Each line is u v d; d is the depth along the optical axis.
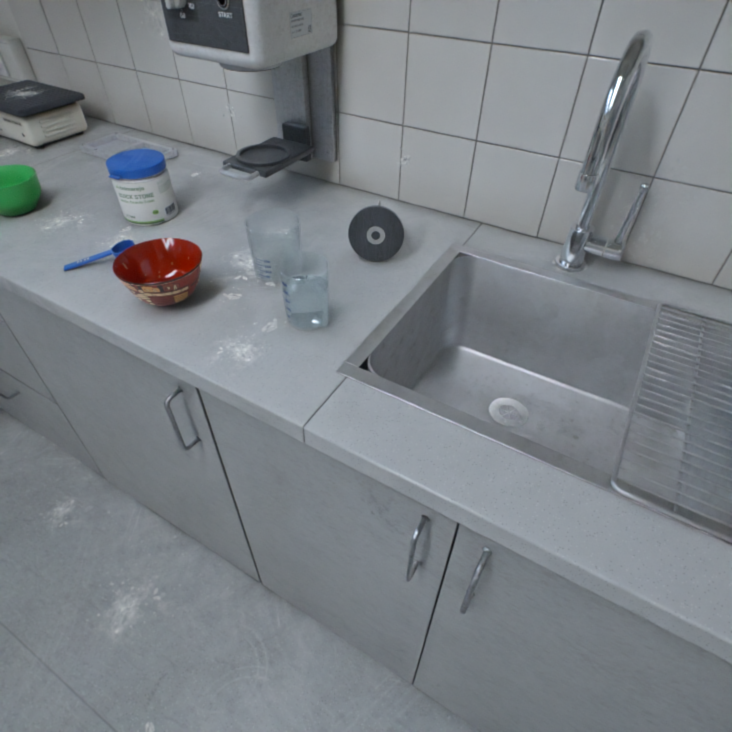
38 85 1.306
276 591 1.214
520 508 0.527
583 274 0.857
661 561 0.486
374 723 1.123
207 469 0.941
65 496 1.537
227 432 0.785
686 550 0.495
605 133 0.574
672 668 0.538
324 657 1.220
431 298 0.854
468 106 0.865
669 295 0.814
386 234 0.845
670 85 0.705
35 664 1.202
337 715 1.134
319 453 0.666
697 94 0.696
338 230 0.960
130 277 0.764
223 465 0.896
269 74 1.034
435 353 0.993
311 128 1.043
